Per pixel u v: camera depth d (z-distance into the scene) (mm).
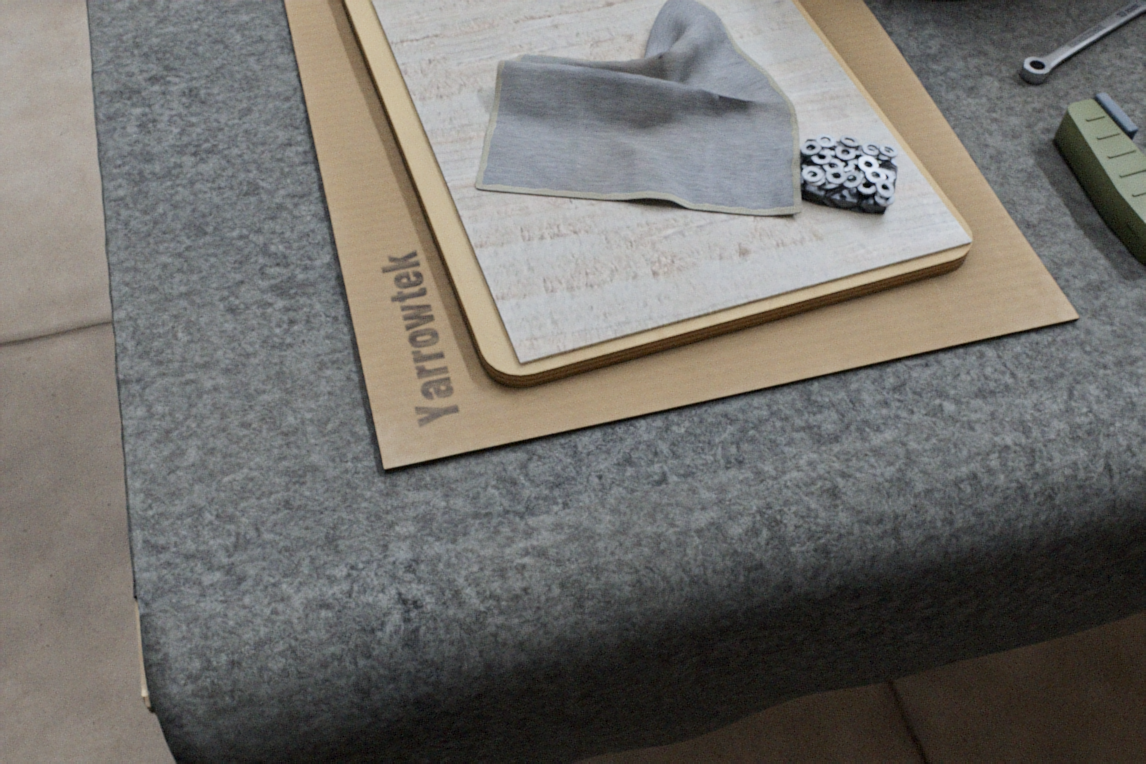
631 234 688
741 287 665
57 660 1390
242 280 689
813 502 605
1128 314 682
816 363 653
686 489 607
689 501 602
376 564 580
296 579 574
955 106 789
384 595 569
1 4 2134
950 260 684
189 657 550
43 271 1753
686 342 657
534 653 583
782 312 666
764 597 606
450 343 657
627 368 649
